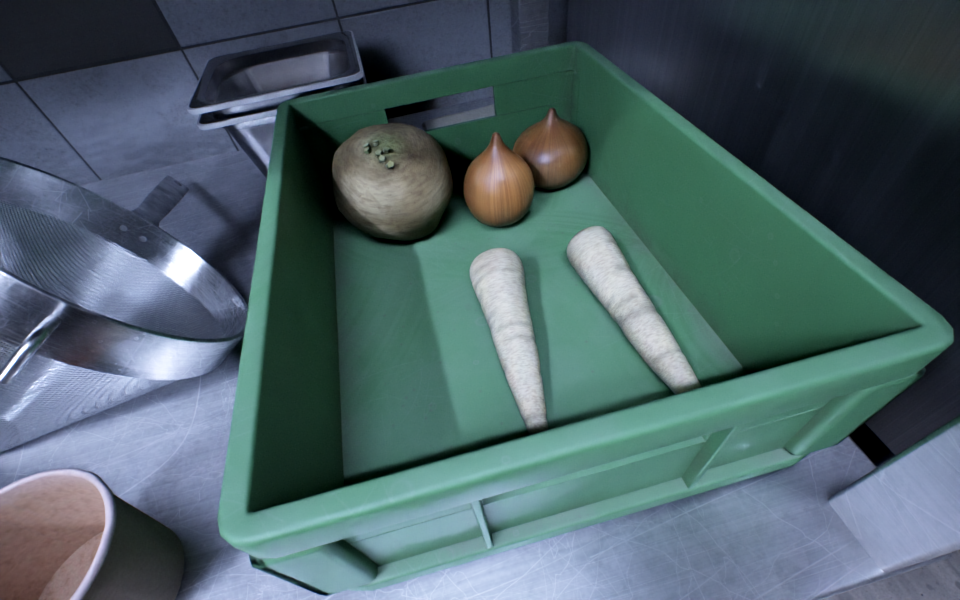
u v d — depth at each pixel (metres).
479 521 0.193
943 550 0.190
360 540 0.195
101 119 0.578
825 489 0.252
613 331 0.326
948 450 0.177
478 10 0.589
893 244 0.263
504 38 0.623
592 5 0.535
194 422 0.327
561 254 0.387
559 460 0.160
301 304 0.280
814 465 0.261
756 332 0.274
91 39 0.518
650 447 0.173
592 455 0.164
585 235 0.342
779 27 0.300
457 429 0.287
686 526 0.247
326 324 0.327
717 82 0.368
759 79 0.327
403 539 0.208
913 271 0.256
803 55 0.288
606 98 0.384
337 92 0.400
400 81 0.404
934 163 0.233
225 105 0.424
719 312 0.305
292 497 0.195
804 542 0.236
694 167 0.292
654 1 0.421
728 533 0.242
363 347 0.341
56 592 0.251
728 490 0.257
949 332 0.173
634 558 0.239
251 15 0.536
